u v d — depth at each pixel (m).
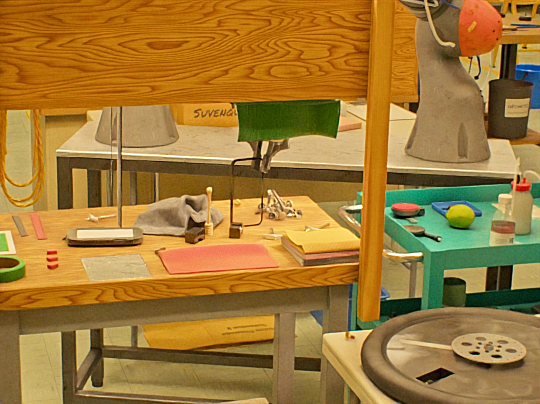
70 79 2.336
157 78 2.382
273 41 2.427
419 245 2.764
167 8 2.350
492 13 3.256
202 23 2.377
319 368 3.844
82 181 4.653
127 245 2.695
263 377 4.045
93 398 3.573
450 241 2.907
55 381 3.976
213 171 3.345
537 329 2.463
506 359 2.273
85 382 3.713
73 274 2.508
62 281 2.467
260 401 3.053
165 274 2.522
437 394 2.140
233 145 3.475
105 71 2.350
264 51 2.427
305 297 2.671
